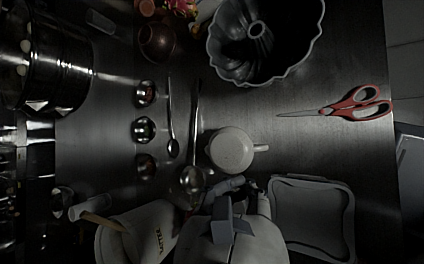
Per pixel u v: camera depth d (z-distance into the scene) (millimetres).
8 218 1506
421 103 844
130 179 702
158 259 457
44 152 1595
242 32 472
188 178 546
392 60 897
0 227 1496
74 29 808
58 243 1650
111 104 777
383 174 332
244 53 461
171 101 602
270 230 127
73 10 975
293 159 410
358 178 351
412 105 858
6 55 900
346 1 366
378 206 335
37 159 1550
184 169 528
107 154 785
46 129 1618
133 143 697
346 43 364
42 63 675
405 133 690
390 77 899
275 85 433
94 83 851
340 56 369
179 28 590
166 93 614
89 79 835
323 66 384
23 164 1454
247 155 393
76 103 862
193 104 555
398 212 321
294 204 354
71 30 787
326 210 327
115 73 767
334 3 376
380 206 334
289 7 403
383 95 335
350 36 361
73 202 892
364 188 346
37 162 1549
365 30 350
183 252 123
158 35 546
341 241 315
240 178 229
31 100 725
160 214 520
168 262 594
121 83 744
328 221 325
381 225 332
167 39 561
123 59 740
